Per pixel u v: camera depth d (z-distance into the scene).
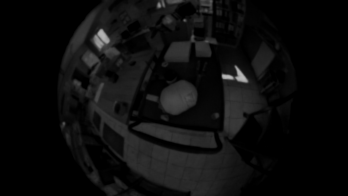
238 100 1.037
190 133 1.028
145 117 0.406
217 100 0.363
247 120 0.722
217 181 0.549
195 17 0.501
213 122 0.327
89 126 1.256
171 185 0.663
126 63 0.670
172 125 0.364
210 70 0.439
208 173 0.686
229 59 1.389
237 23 0.769
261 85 0.884
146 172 0.830
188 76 0.452
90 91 1.012
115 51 2.037
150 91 0.466
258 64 0.887
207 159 0.809
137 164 0.916
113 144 1.140
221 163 0.716
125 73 0.593
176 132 1.072
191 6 0.177
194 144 0.951
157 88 0.463
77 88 1.431
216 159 0.772
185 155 0.905
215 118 0.306
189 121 0.354
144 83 1.061
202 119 0.344
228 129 0.918
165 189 0.613
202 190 0.504
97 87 0.730
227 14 0.715
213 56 0.481
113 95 0.525
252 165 0.316
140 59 0.618
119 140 1.163
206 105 0.366
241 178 0.375
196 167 0.784
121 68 0.627
